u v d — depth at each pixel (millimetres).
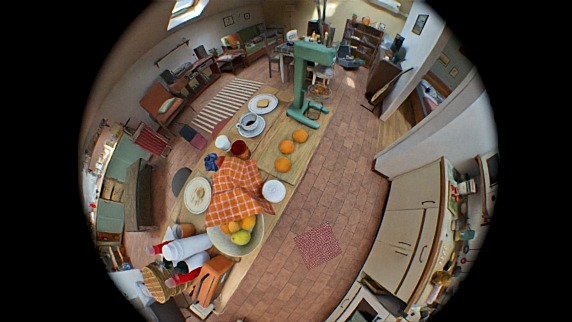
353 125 1744
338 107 1885
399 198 1031
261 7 1998
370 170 1474
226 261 373
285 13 2119
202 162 573
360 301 622
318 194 1391
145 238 1079
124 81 670
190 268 274
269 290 979
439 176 586
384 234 980
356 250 1123
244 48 2034
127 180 1021
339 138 1658
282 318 804
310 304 888
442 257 275
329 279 1015
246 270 391
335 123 1757
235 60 2463
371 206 1304
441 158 594
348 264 1067
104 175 620
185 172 851
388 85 1357
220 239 384
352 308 617
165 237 416
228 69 2292
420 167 867
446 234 351
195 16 940
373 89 1782
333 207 1329
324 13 1689
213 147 604
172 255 206
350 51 2494
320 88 455
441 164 591
